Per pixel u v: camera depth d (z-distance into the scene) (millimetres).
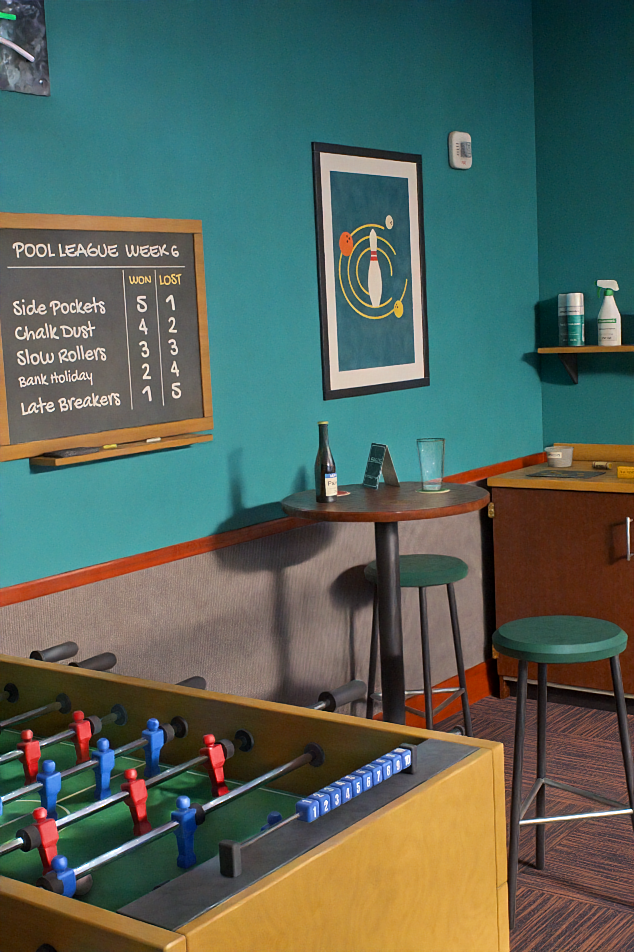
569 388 5517
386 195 4574
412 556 4427
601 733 4782
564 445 5543
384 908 1731
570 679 5034
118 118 3534
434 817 1826
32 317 3311
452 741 1999
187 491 3814
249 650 4073
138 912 1474
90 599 3519
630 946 3210
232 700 2264
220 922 1460
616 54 5207
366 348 4512
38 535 3364
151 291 3652
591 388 5458
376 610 4403
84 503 3488
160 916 1461
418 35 4713
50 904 1505
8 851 1829
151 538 3700
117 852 1792
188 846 1907
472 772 1908
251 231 4002
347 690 2475
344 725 2117
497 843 1978
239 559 4017
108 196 3515
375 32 4494
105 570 3551
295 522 4226
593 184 5335
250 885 1533
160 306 3684
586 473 5074
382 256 4569
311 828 1689
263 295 4061
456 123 4948
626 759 3339
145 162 3623
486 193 5152
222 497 3941
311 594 4323
